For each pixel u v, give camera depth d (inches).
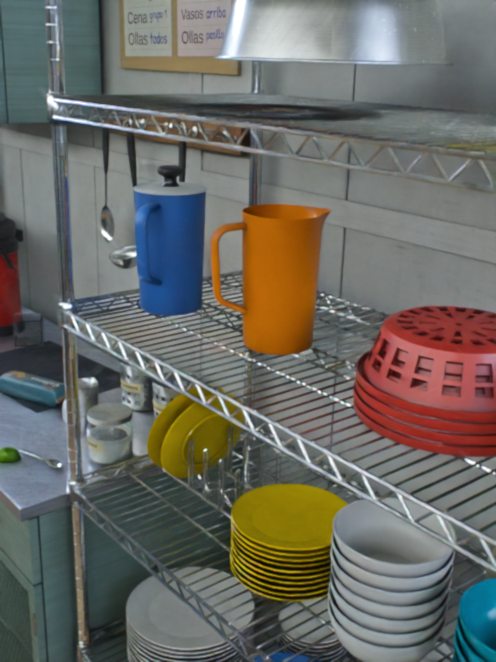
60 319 56.03
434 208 52.29
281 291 46.10
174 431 57.08
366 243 57.50
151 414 75.78
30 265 103.79
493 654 34.64
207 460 56.86
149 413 75.98
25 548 62.43
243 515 49.52
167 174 52.23
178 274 53.07
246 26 39.89
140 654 60.36
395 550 44.17
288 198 62.84
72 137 88.69
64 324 55.73
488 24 46.86
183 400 58.70
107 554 66.23
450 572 41.18
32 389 76.85
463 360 35.77
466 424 35.53
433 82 50.56
